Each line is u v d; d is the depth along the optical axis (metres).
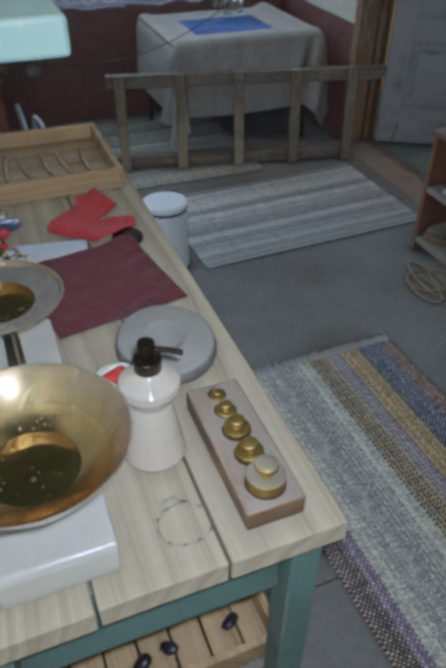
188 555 0.666
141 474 0.747
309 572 0.760
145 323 0.915
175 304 1.007
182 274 1.073
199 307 1.002
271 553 0.678
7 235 1.140
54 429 0.636
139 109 3.838
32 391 0.647
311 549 0.706
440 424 1.903
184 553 0.668
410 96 3.359
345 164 3.309
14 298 0.823
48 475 0.604
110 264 1.090
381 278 2.504
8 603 0.611
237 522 0.698
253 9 3.591
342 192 3.062
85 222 1.177
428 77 3.288
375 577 1.512
